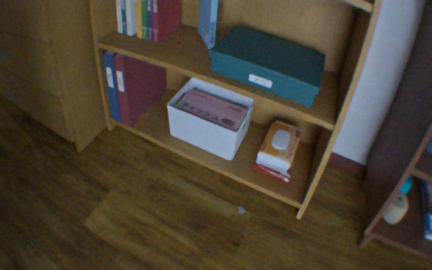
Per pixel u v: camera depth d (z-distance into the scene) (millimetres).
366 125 886
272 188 860
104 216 810
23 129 1033
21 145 969
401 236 688
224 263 746
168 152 1022
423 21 576
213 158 928
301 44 828
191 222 830
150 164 974
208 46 841
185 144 962
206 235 804
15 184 836
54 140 1009
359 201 925
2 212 745
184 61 782
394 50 703
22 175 869
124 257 727
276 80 680
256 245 792
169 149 1030
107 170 936
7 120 1063
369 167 871
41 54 729
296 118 984
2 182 829
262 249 784
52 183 867
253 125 1062
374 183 765
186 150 943
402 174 564
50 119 919
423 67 554
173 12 875
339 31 747
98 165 947
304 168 929
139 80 955
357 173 998
